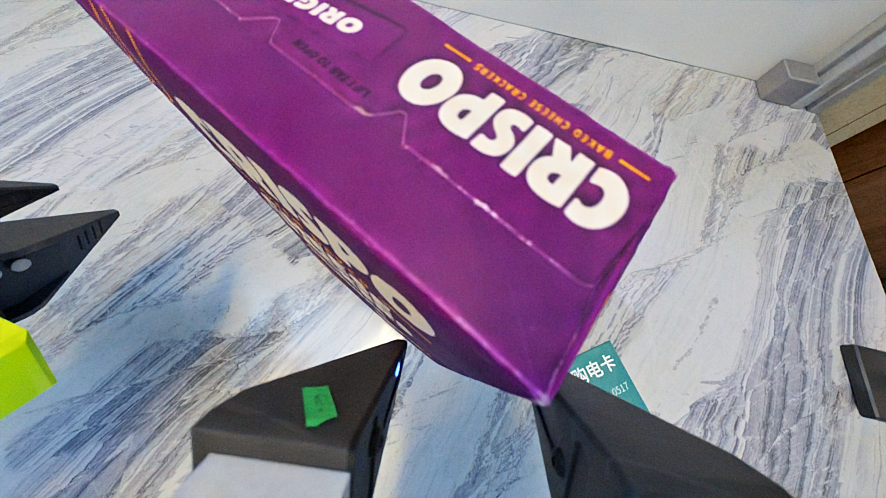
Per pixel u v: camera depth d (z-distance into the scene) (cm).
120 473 20.2
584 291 5.5
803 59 38.4
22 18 34.5
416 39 7.7
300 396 5.8
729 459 5.3
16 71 31.7
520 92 7.3
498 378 5.9
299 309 25.1
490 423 23.2
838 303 29.8
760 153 36.7
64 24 34.7
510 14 41.0
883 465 24.5
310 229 10.0
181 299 24.6
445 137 6.5
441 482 21.5
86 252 14.6
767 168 35.8
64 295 24.0
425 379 24.0
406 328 12.5
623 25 39.3
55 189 16.3
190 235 26.7
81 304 23.8
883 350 28.3
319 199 5.8
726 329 27.7
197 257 26.0
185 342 23.5
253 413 5.1
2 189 14.5
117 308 24.0
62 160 28.3
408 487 21.2
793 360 27.2
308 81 6.9
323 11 7.8
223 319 24.3
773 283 30.0
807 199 34.5
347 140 6.3
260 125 6.2
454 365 10.7
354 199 5.8
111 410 21.4
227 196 28.4
